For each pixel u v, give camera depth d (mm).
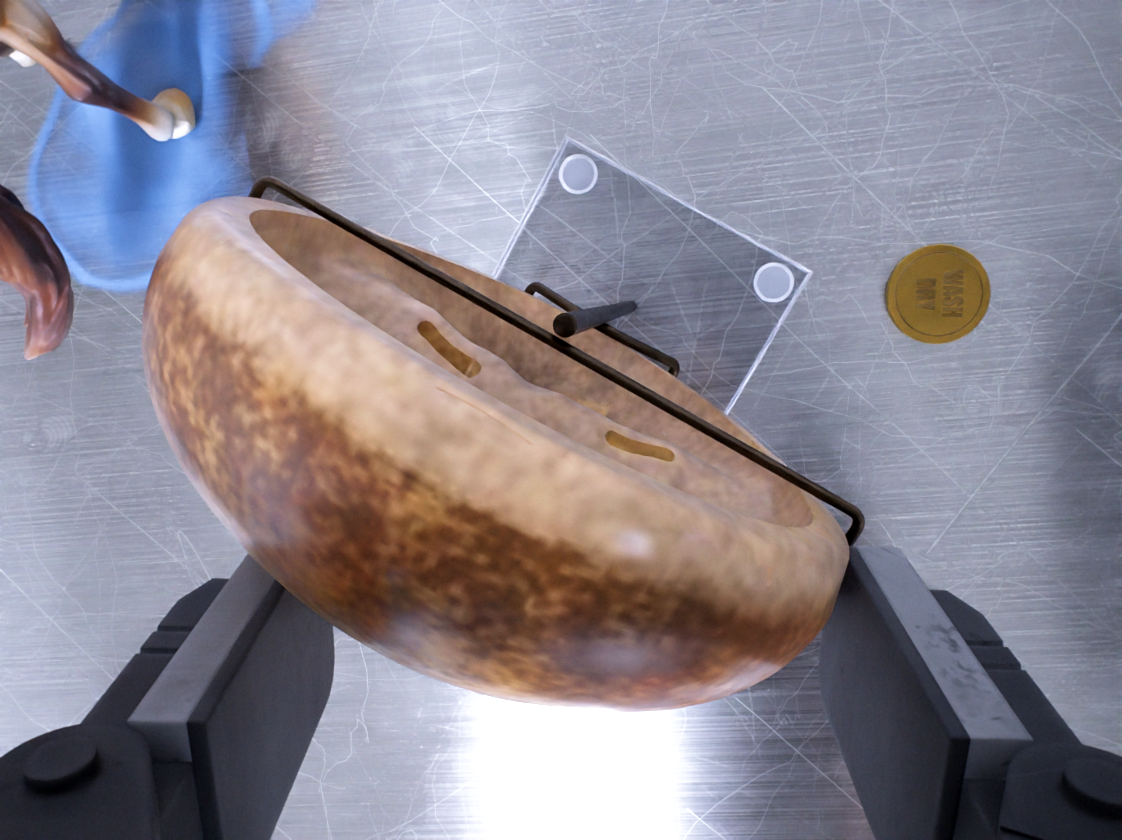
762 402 245
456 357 129
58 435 275
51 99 262
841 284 238
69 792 68
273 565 81
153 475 272
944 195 232
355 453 71
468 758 270
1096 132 226
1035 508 239
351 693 272
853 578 102
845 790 255
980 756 76
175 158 259
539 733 266
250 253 79
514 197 247
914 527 244
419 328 129
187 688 81
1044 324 233
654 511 72
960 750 76
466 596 72
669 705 85
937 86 229
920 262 233
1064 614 241
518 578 71
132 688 88
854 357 240
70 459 276
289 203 256
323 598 79
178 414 81
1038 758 72
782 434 245
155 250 264
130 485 274
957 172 231
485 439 70
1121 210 227
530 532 70
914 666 85
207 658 86
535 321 174
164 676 83
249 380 74
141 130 259
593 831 267
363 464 71
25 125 264
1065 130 226
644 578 72
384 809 276
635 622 74
